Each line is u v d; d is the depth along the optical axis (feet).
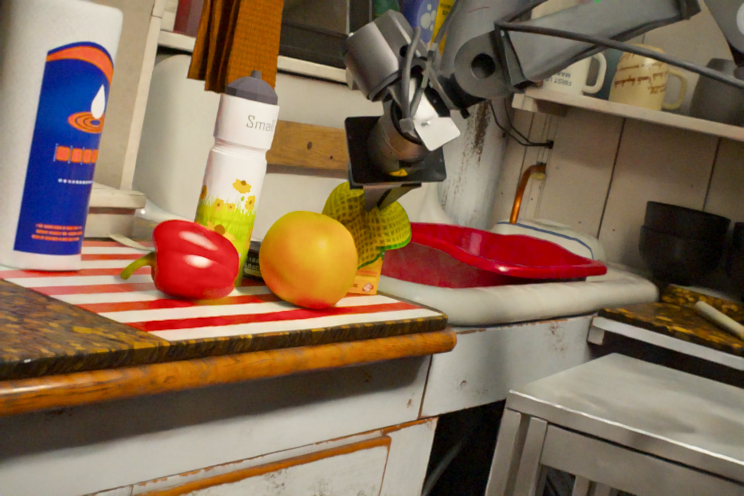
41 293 3.836
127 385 3.382
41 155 4.062
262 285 4.728
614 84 7.386
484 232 7.533
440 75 4.296
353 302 4.774
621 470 3.656
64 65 4.034
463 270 6.345
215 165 4.490
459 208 8.206
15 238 4.089
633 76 7.296
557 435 3.734
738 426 3.957
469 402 5.530
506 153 8.287
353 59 4.269
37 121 4.042
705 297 7.213
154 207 5.903
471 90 4.148
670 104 7.469
